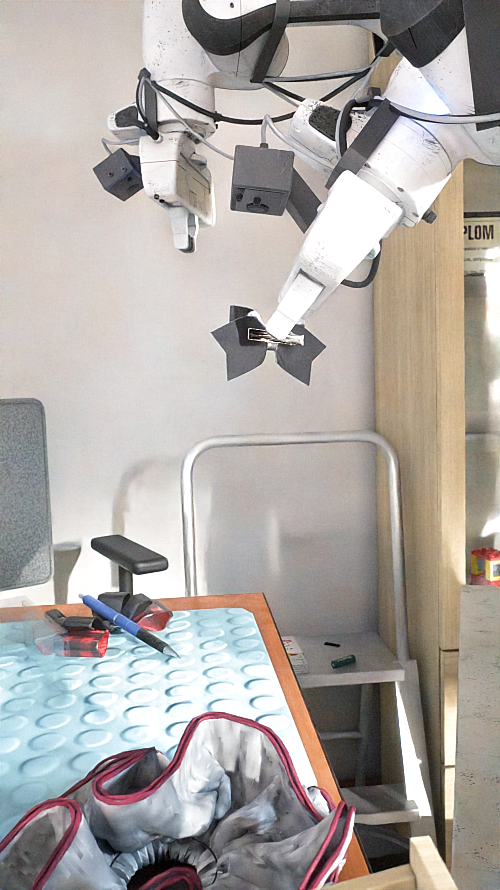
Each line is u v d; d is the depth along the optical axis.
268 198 0.569
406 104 0.548
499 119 0.463
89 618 0.614
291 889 0.301
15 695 0.533
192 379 1.553
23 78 1.470
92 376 1.532
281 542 1.601
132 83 1.491
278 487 1.590
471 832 0.501
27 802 0.395
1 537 1.390
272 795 0.353
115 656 0.603
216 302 1.544
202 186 0.938
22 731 0.477
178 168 0.825
